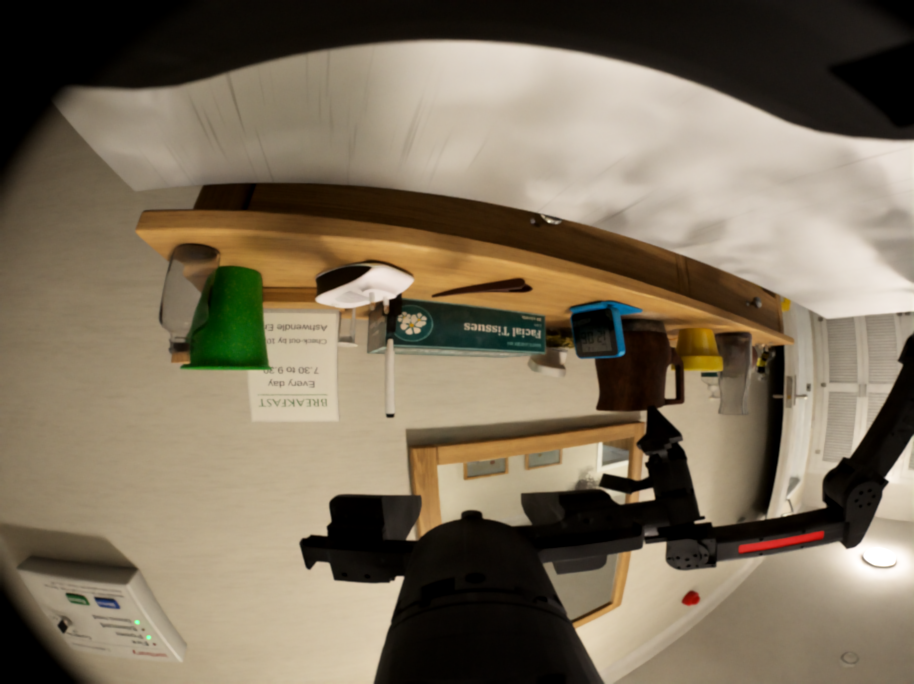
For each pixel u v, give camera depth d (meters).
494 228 0.282
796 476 2.379
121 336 0.287
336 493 0.489
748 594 1.372
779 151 0.116
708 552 0.353
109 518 0.245
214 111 0.069
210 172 0.115
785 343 0.750
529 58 0.078
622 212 0.223
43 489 0.162
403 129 0.122
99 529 0.225
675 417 1.013
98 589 0.160
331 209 0.204
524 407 0.697
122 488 0.273
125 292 0.284
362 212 0.217
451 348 0.408
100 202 0.213
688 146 0.131
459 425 0.618
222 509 0.376
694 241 0.266
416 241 0.218
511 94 0.101
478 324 0.429
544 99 0.105
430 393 0.587
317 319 0.324
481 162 0.160
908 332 1.753
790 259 0.272
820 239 0.211
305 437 0.467
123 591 0.192
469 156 0.153
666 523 0.375
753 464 1.486
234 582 0.360
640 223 0.240
